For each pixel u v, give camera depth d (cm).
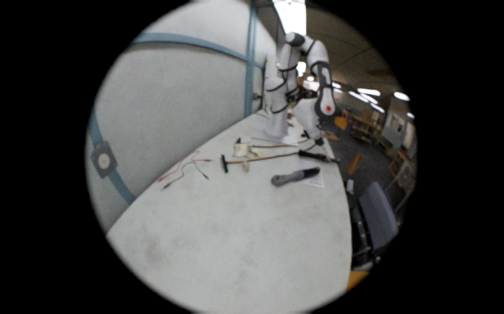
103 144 13.6
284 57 48.7
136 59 15.4
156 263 14.1
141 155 33.0
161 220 26.0
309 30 130.3
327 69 32.0
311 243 24.0
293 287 13.8
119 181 22.3
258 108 152.6
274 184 41.1
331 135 185.3
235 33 54.1
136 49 12.4
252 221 30.8
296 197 38.5
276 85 57.6
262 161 55.4
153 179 40.5
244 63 83.5
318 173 49.5
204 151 60.0
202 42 36.3
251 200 37.2
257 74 116.4
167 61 28.4
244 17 49.3
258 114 129.0
